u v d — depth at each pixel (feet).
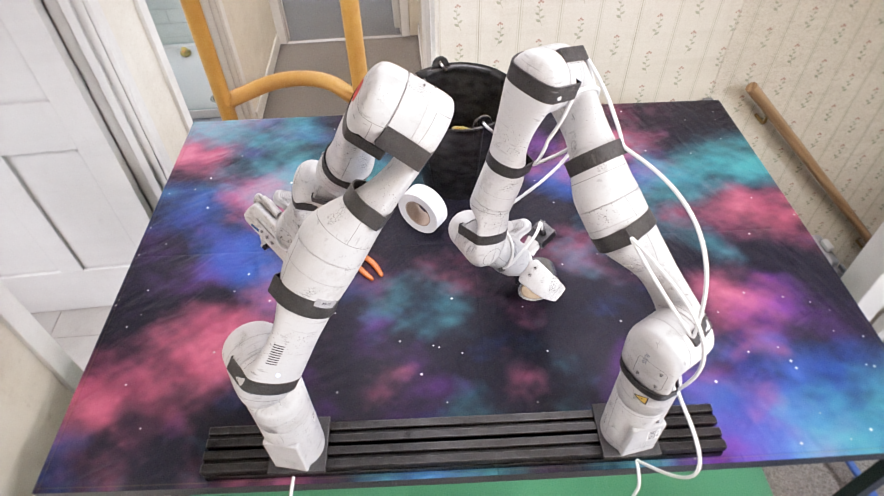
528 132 2.650
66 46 5.394
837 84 6.830
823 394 3.658
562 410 3.639
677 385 2.786
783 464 3.440
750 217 4.794
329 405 3.706
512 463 3.358
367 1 14.584
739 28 6.204
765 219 4.773
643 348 2.631
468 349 3.973
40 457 4.116
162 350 4.030
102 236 7.036
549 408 3.651
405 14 12.824
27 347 4.063
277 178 5.311
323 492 5.393
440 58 4.894
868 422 3.516
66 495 3.382
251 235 4.803
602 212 2.571
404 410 3.668
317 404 3.713
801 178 7.944
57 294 7.641
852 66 6.658
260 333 2.635
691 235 4.668
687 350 2.555
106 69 5.577
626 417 3.041
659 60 6.440
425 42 9.725
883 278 4.330
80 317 7.827
